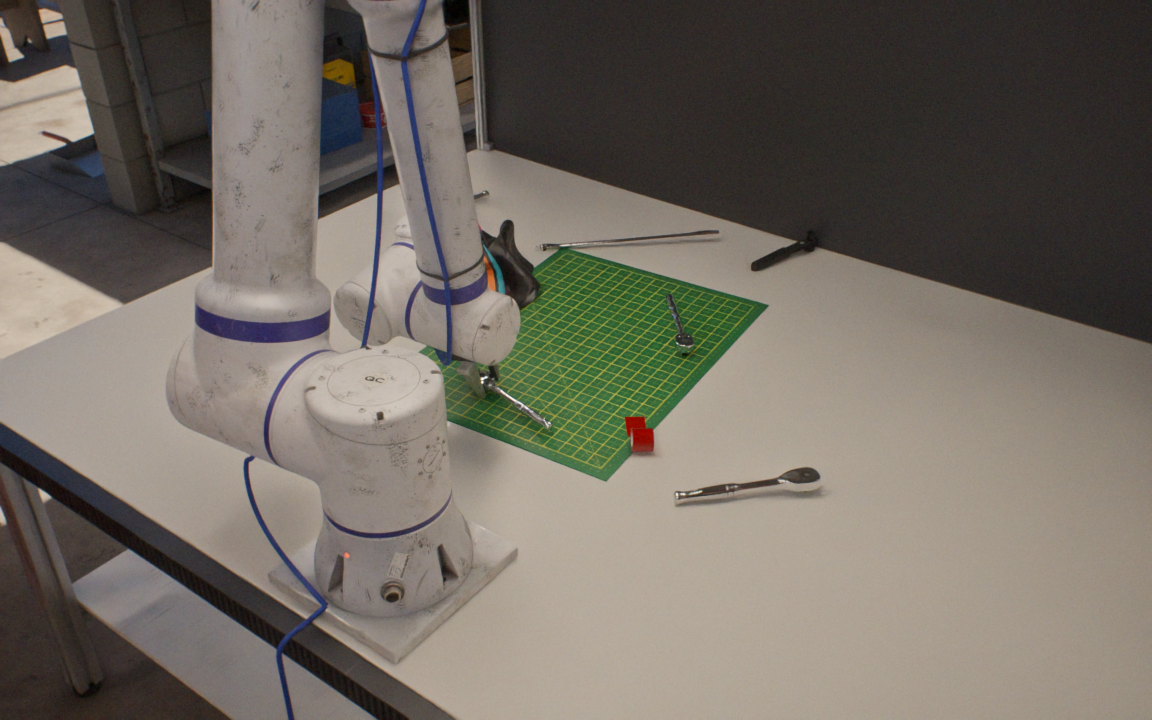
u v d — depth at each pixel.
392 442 1.196
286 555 1.425
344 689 1.286
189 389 1.312
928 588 1.384
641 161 2.353
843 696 1.241
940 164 1.954
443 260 1.327
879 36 1.917
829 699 1.237
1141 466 1.597
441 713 1.219
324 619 1.332
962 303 1.992
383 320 1.451
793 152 2.119
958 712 1.225
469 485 1.545
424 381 1.233
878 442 1.638
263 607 1.353
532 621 1.329
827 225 2.146
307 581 1.320
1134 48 1.692
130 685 2.171
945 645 1.306
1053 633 1.325
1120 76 1.720
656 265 2.114
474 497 1.523
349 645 1.298
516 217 2.293
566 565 1.410
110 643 2.262
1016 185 1.891
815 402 1.725
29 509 1.904
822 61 2.001
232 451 1.610
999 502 1.526
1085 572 1.413
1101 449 1.630
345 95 3.923
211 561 1.421
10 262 3.648
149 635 1.969
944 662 1.285
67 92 5.025
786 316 1.951
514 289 1.996
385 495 1.233
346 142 4.003
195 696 2.148
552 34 2.347
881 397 1.738
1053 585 1.393
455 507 1.362
